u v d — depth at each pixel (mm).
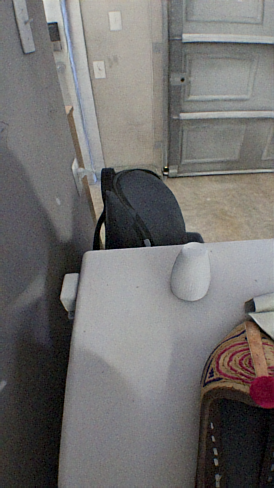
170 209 559
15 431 311
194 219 1775
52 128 612
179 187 2091
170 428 215
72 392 243
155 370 256
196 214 1815
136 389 243
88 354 271
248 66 1617
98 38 1473
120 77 1659
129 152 2074
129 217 476
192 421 218
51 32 1341
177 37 1421
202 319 296
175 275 298
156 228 493
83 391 243
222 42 1506
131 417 224
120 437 211
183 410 226
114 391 242
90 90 1696
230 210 1831
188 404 230
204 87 1720
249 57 1567
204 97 1764
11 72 391
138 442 208
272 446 189
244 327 266
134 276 348
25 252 419
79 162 1083
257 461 182
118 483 183
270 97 1775
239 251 373
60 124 687
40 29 528
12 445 296
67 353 586
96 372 257
